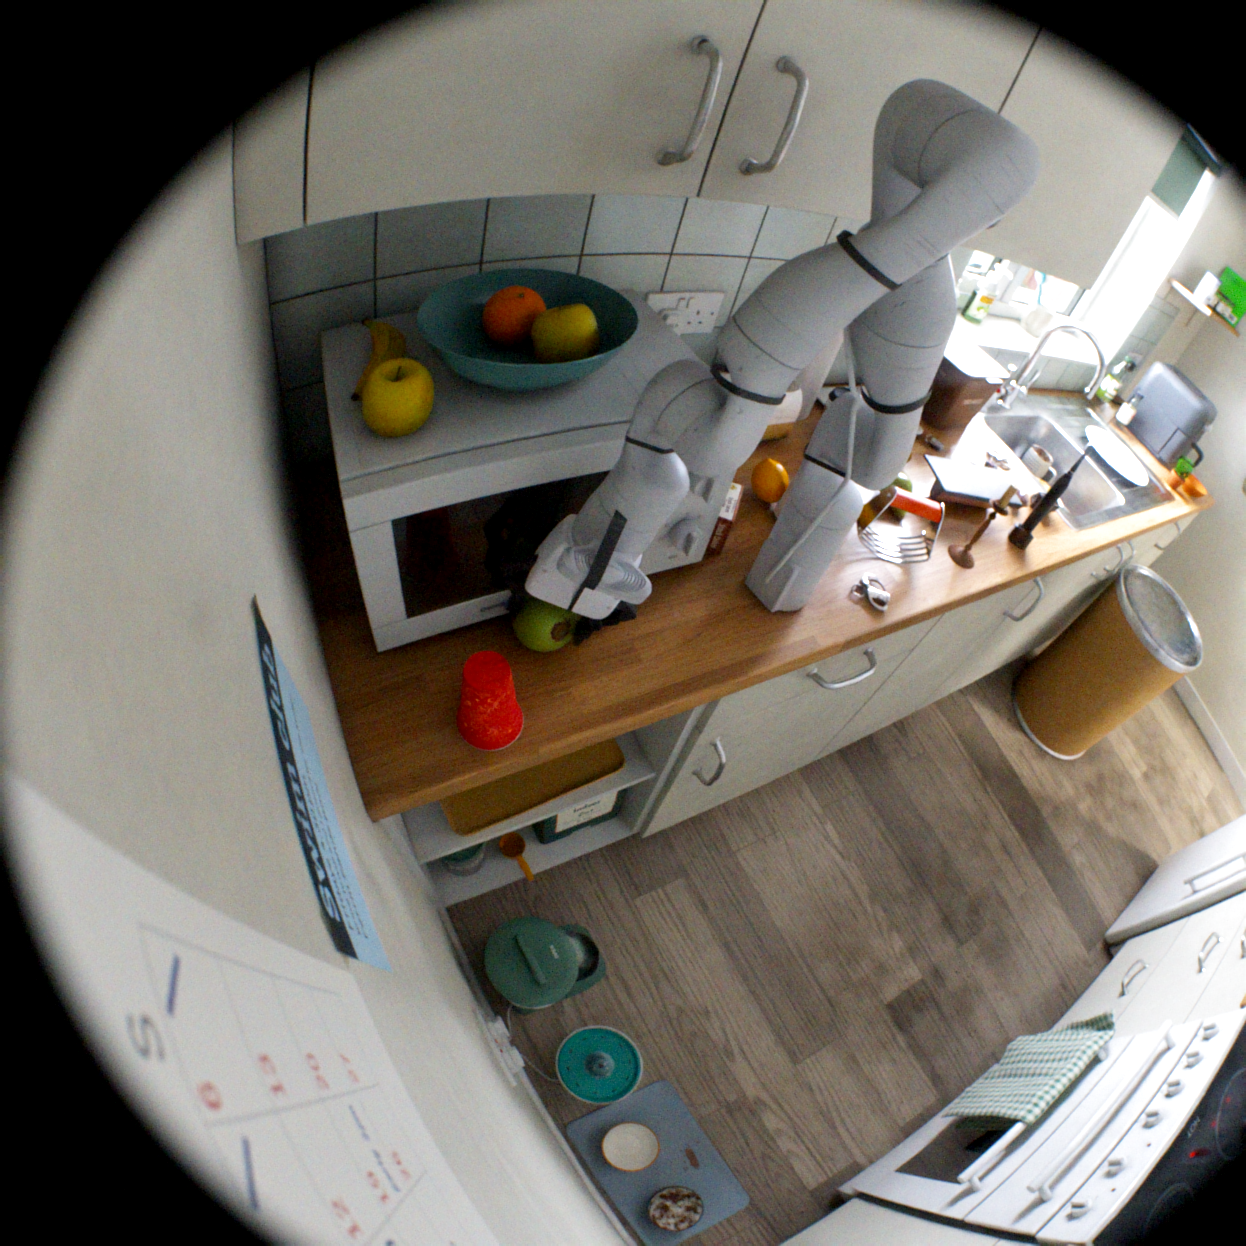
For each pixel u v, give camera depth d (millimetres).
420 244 664
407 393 524
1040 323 1625
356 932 306
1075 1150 710
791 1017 1463
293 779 297
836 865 1727
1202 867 1574
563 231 759
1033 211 681
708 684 835
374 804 638
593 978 1402
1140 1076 842
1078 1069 980
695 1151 1214
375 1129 148
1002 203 320
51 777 65
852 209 596
